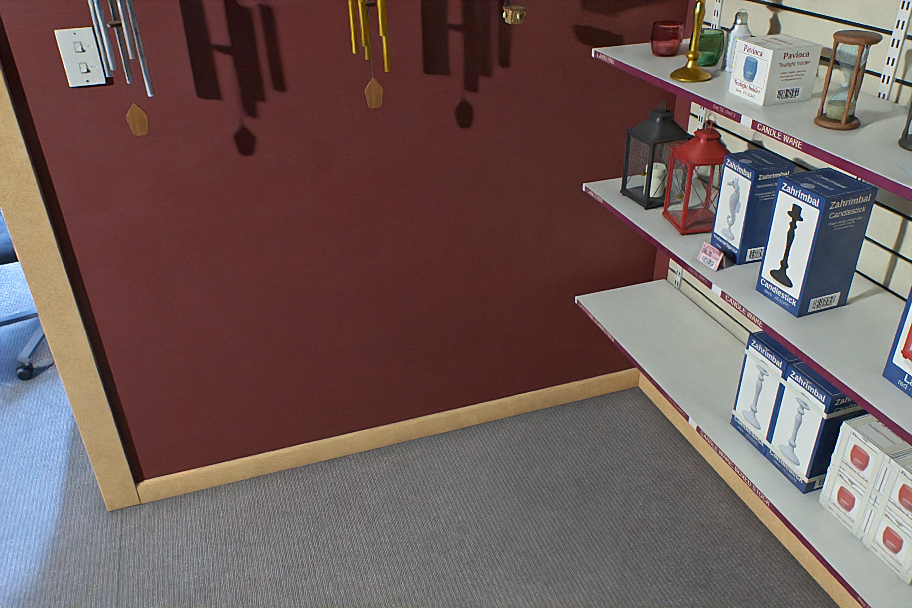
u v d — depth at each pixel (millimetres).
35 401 2583
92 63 1592
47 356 2817
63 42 1557
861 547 1407
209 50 1660
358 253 2015
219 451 2178
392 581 1912
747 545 1985
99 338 1898
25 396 2609
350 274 2038
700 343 1993
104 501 2119
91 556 2003
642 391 2556
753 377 1604
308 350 2111
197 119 1722
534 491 2169
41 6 1522
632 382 2564
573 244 2226
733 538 2006
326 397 2207
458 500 2146
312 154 1846
